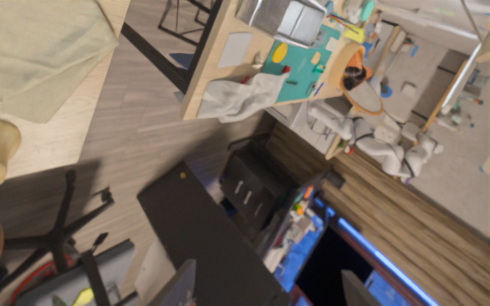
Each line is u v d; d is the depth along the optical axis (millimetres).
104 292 989
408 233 2101
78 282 1024
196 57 624
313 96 1194
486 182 1912
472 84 2020
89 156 1400
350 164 2428
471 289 1844
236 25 596
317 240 2316
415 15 965
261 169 2437
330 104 2252
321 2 684
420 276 2030
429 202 2105
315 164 2624
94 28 333
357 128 1660
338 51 1172
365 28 1294
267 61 758
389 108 2357
